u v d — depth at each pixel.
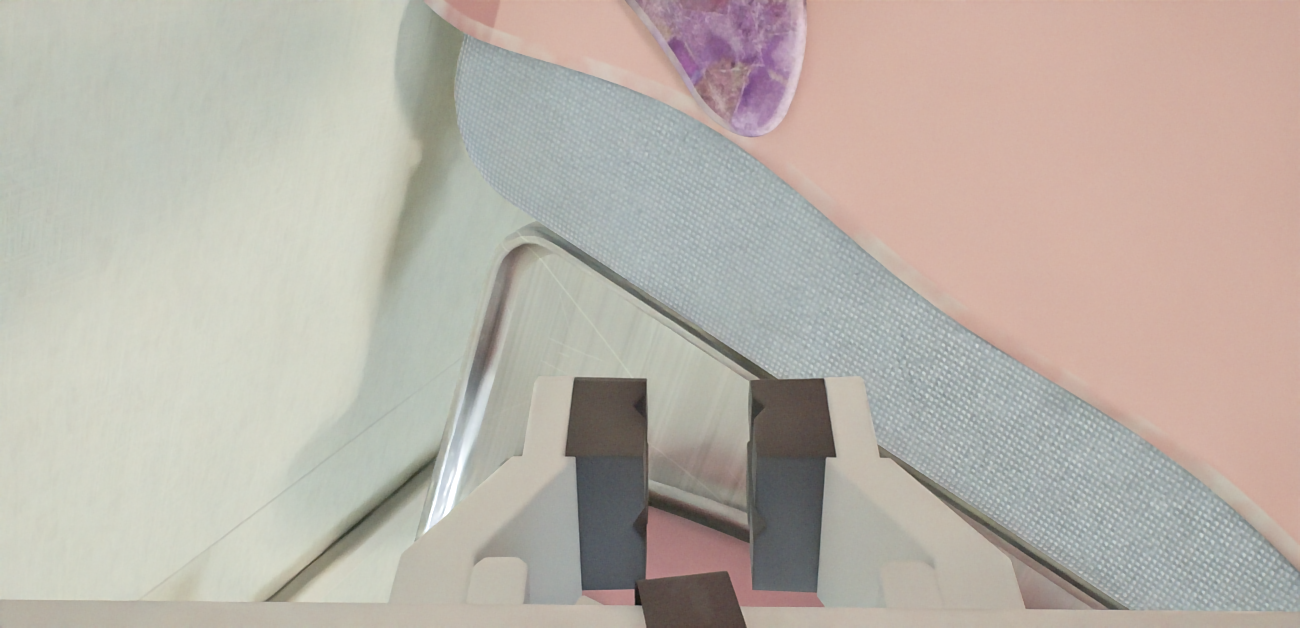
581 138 0.353
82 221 0.305
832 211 0.325
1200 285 0.290
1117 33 0.282
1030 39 0.291
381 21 0.390
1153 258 0.293
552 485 0.136
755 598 0.364
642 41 0.334
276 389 0.432
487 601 0.119
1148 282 0.295
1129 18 0.280
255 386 0.417
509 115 0.362
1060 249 0.301
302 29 0.354
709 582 0.109
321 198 0.404
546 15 0.344
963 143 0.304
